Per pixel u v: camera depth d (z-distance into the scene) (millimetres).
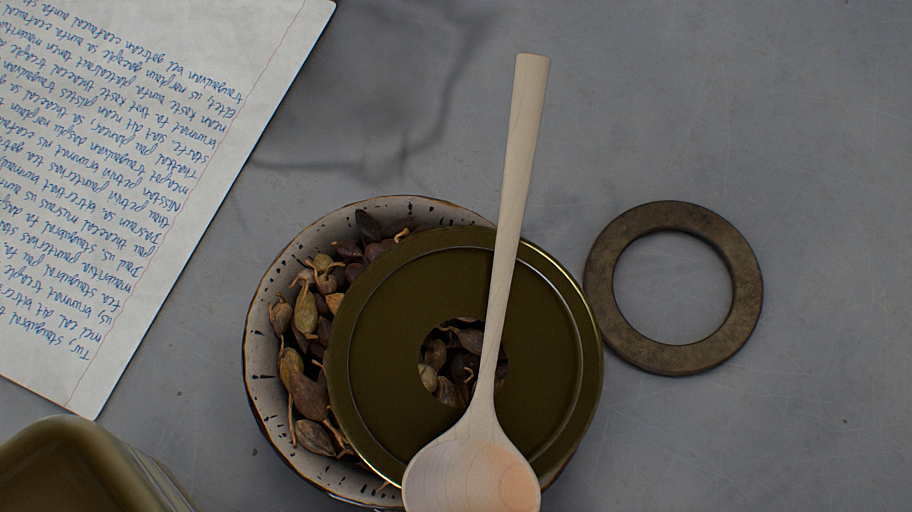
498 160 545
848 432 512
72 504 354
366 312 434
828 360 521
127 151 540
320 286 451
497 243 419
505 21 565
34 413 507
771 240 537
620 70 559
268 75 552
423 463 412
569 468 506
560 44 562
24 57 552
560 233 535
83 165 538
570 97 554
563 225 536
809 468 508
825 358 522
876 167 548
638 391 516
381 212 464
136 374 513
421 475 412
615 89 556
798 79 560
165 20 559
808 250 536
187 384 512
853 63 563
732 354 515
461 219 459
